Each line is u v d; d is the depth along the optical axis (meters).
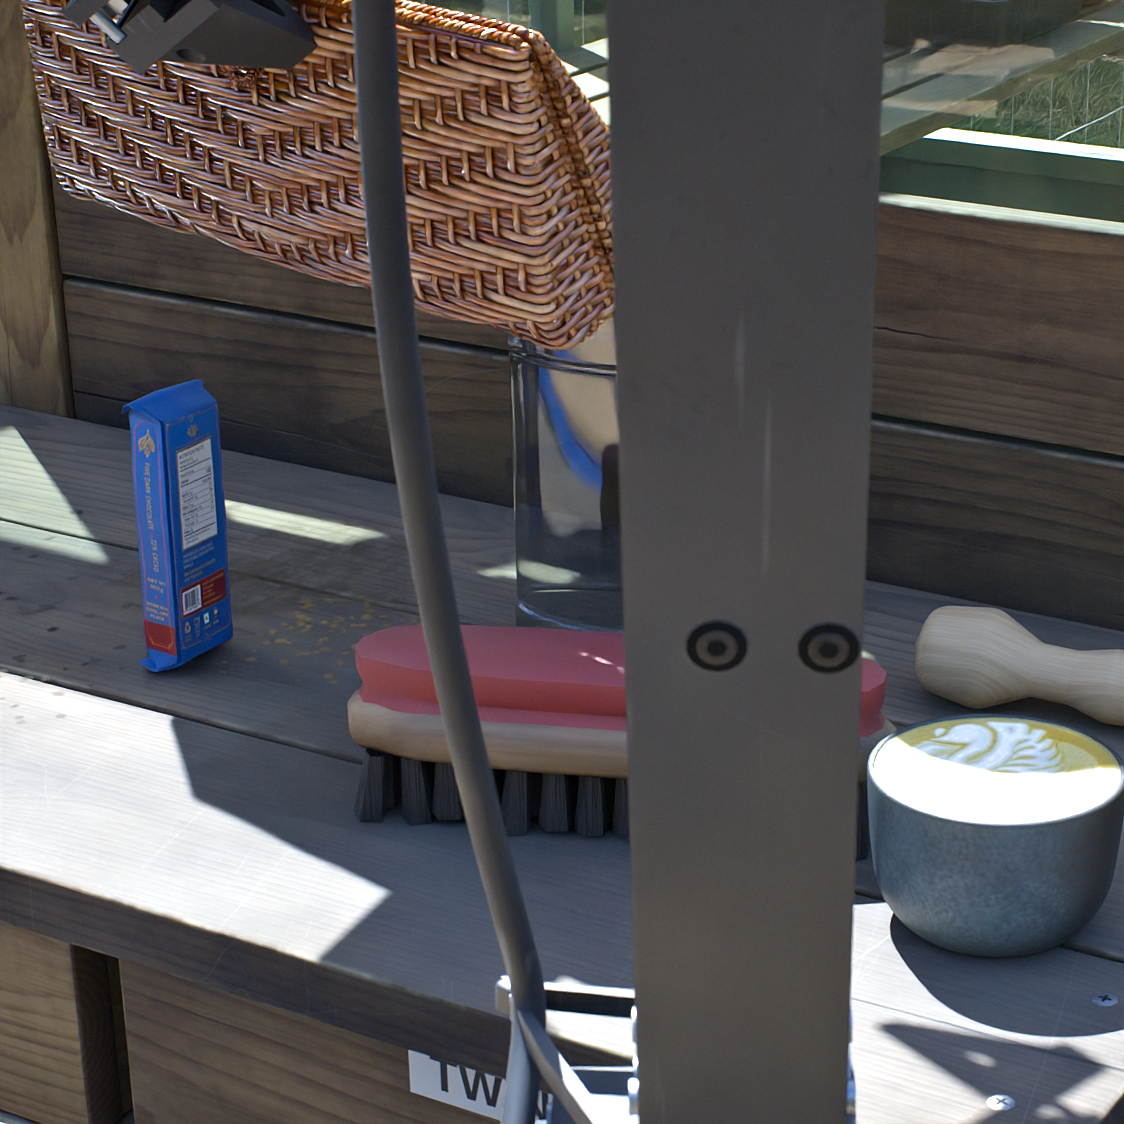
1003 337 1.149
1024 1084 0.831
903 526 1.205
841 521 0.354
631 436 0.347
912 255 1.156
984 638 1.062
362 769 0.987
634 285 0.334
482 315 0.955
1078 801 0.883
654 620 0.364
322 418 1.347
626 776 0.963
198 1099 0.998
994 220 1.132
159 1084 1.006
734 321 0.337
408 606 1.183
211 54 0.946
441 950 0.905
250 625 1.162
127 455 1.365
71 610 1.177
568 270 0.930
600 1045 0.852
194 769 1.032
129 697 1.094
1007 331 1.147
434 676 0.424
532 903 0.935
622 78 0.318
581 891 0.943
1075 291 1.125
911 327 1.168
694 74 0.318
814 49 0.316
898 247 1.158
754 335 0.338
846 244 0.331
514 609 1.180
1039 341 1.141
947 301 1.156
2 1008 1.035
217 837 0.980
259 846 0.974
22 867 0.959
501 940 0.453
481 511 1.292
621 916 0.927
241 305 1.359
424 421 0.398
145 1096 1.012
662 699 0.371
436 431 1.315
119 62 1.041
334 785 1.020
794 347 0.339
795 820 0.384
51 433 1.396
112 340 1.398
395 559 1.234
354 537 1.260
